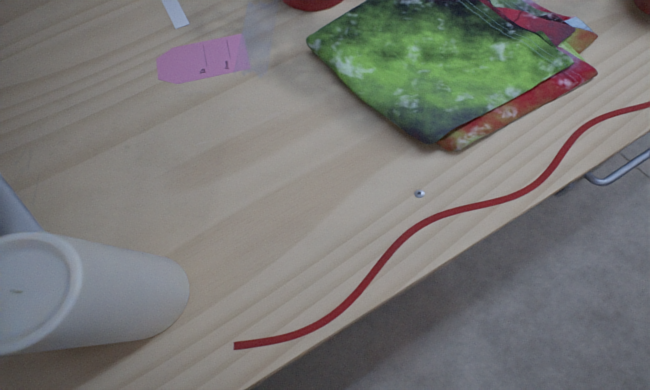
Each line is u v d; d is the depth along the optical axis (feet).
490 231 1.102
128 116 1.281
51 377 0.976
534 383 3.455
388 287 1.047
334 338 3.641
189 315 1.029
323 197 1.153
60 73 1.358
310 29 1.410
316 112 1.270
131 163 1.212
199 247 1.101
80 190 1.179
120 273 0.811
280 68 1.344
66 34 1.429
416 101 1.180
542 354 3.546
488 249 3.941
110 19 1.453
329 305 1.032
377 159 1.198
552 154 1.192
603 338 3.587
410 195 1.150
